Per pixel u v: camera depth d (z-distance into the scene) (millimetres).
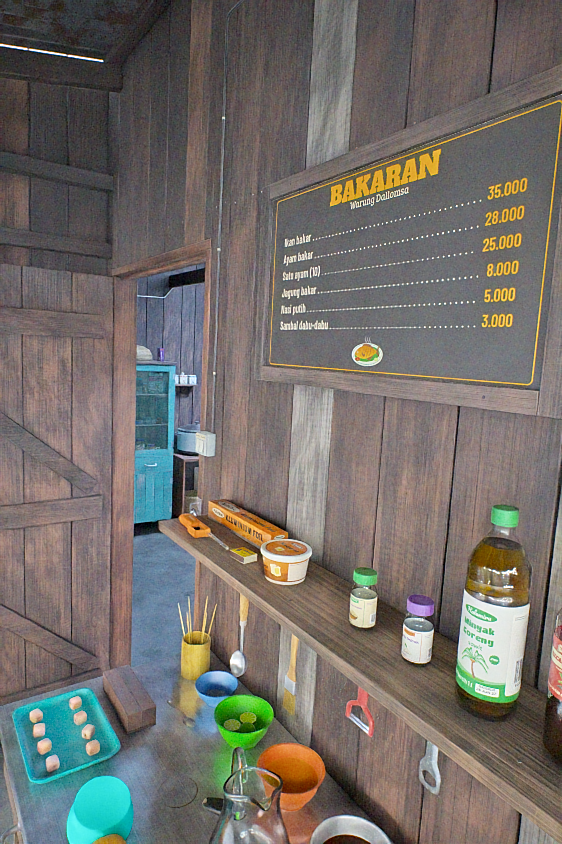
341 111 1083
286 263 1231
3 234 2079
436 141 875
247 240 1396
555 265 709
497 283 791
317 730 1210
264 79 1308
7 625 2193
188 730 1282
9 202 2127
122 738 1245
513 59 774
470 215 826
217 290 1527
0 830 1896
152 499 4877
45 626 2301
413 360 928
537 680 783
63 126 2199
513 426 791
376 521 1033
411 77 930
